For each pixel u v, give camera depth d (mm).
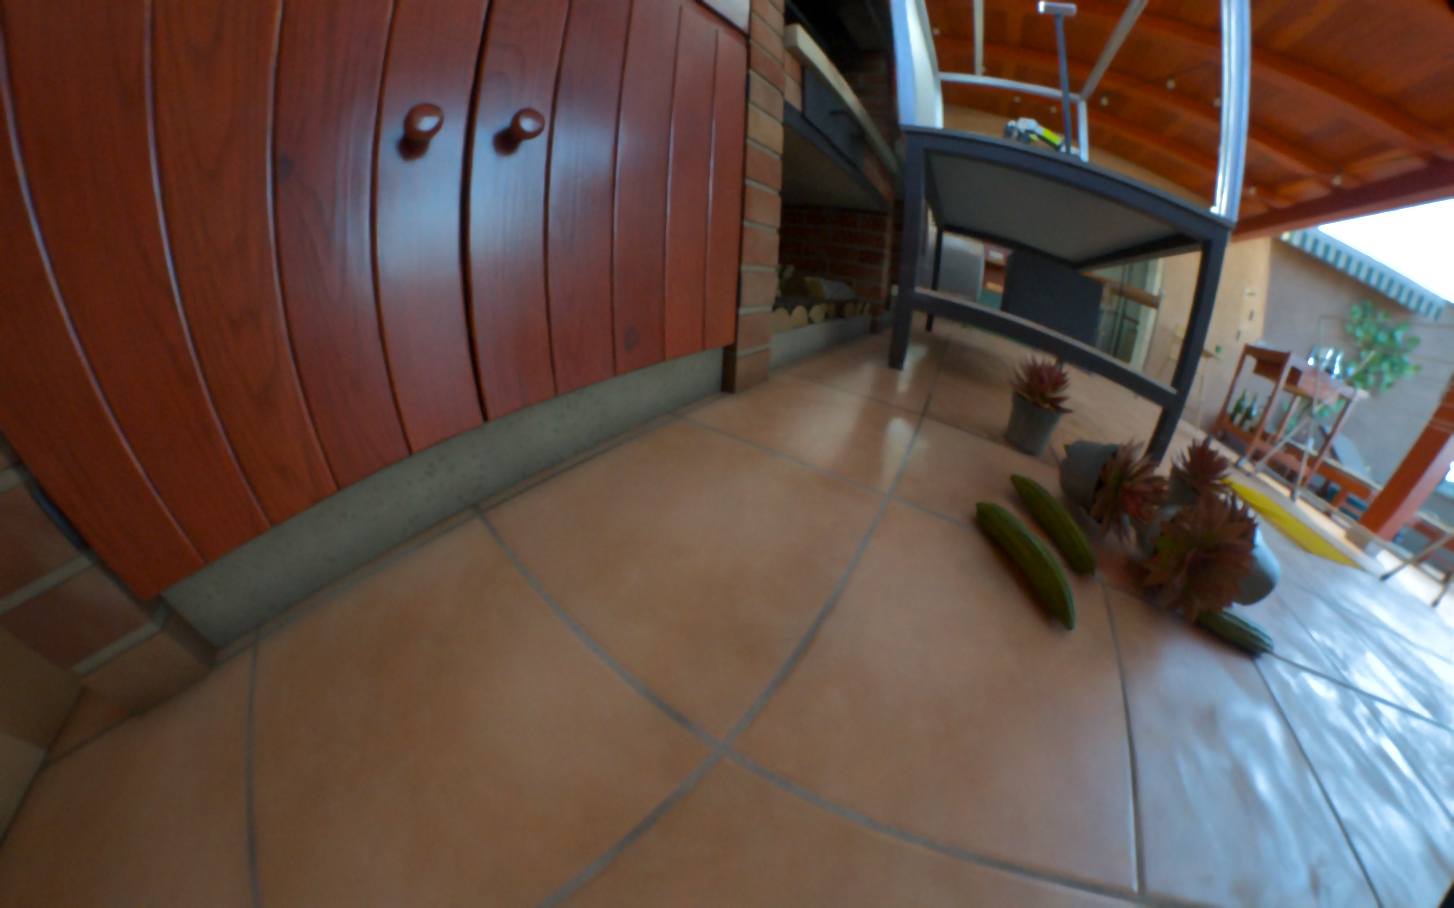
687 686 193
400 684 141
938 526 332
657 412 535
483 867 62
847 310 1114
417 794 82
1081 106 554
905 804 108
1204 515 120
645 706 178
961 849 72
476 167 188
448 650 181
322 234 108
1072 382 1350
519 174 223
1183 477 231
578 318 346
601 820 107
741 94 369
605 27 179
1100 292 645
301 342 124
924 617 233
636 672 199
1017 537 265
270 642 103
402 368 211
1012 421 517
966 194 892
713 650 219
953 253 1915
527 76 167
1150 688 94
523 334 301
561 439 409
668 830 107
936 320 2782
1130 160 963
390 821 59
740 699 186
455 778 102
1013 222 965
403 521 259
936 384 812
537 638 210
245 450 95
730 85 345
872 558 297
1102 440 596
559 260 300
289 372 121
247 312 77
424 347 222
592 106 235
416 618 195
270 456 116
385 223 149
